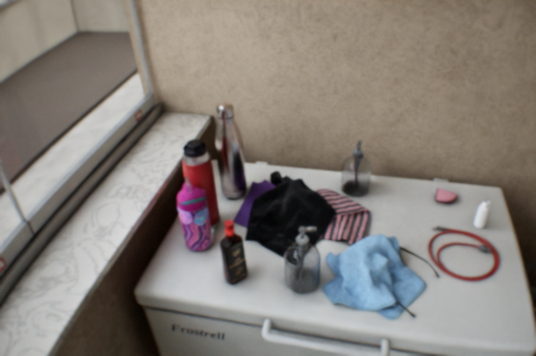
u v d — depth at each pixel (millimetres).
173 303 1027
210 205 1149
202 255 1118
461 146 1351
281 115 1427
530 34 1110
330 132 1424
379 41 1221
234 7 1255
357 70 1283
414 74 1253
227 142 1176
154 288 1038
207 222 1092
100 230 1030
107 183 1183
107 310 1127
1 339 778
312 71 1315
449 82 1244
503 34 1131
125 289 1210
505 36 1132
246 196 1305
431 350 919
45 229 998
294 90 1365
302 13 1222
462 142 1343
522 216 1448
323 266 1072
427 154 1394
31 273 924
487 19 1120
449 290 999
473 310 950
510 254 1078
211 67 1383
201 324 1064
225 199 1300
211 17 1287
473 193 1280
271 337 944
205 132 1536
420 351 931
